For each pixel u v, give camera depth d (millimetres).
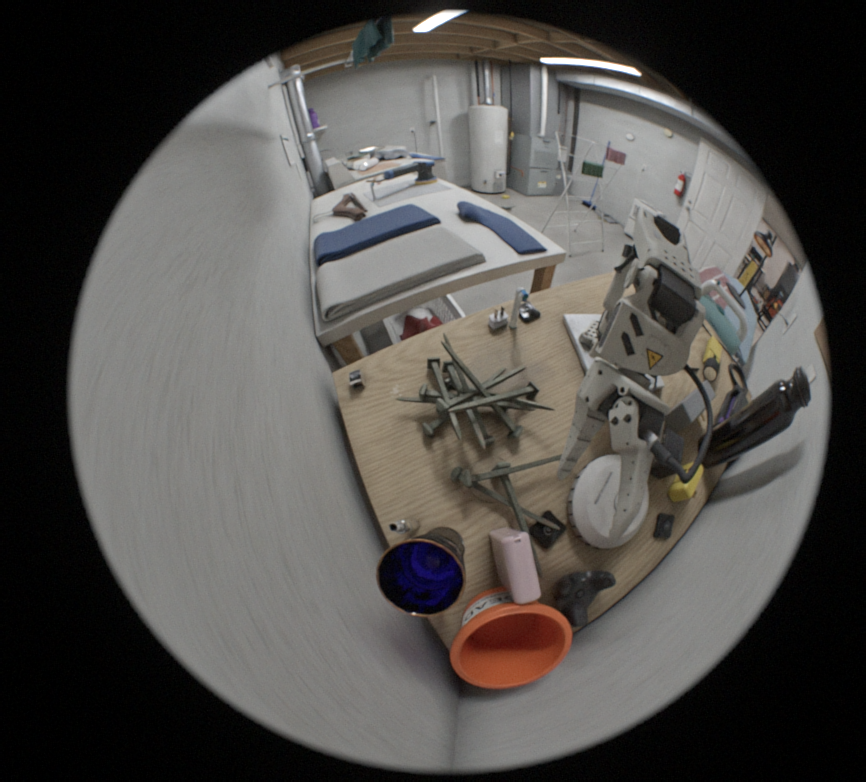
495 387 352
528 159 2174
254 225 221
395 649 140
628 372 137
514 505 258
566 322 389
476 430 269
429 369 372
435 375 339
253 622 52
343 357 510
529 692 104
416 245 505
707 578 98
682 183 1052
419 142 2076
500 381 321
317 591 119
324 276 455
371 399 356
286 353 266
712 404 304
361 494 326
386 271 461
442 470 305
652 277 109
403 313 1643
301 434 232
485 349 383
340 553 184
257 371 183
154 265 50
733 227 756
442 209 645
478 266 482
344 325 437
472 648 167
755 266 1036
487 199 2635
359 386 364
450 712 89
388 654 125
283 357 254
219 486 89
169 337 73
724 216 786
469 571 245
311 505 185
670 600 122
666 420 293
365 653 105
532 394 334
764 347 351
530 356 373
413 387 360
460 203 586
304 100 447
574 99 1258
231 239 158
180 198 54
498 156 2169
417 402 333
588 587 200
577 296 433
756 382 315
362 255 503
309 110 807
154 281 54
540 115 1506
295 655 56
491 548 257
